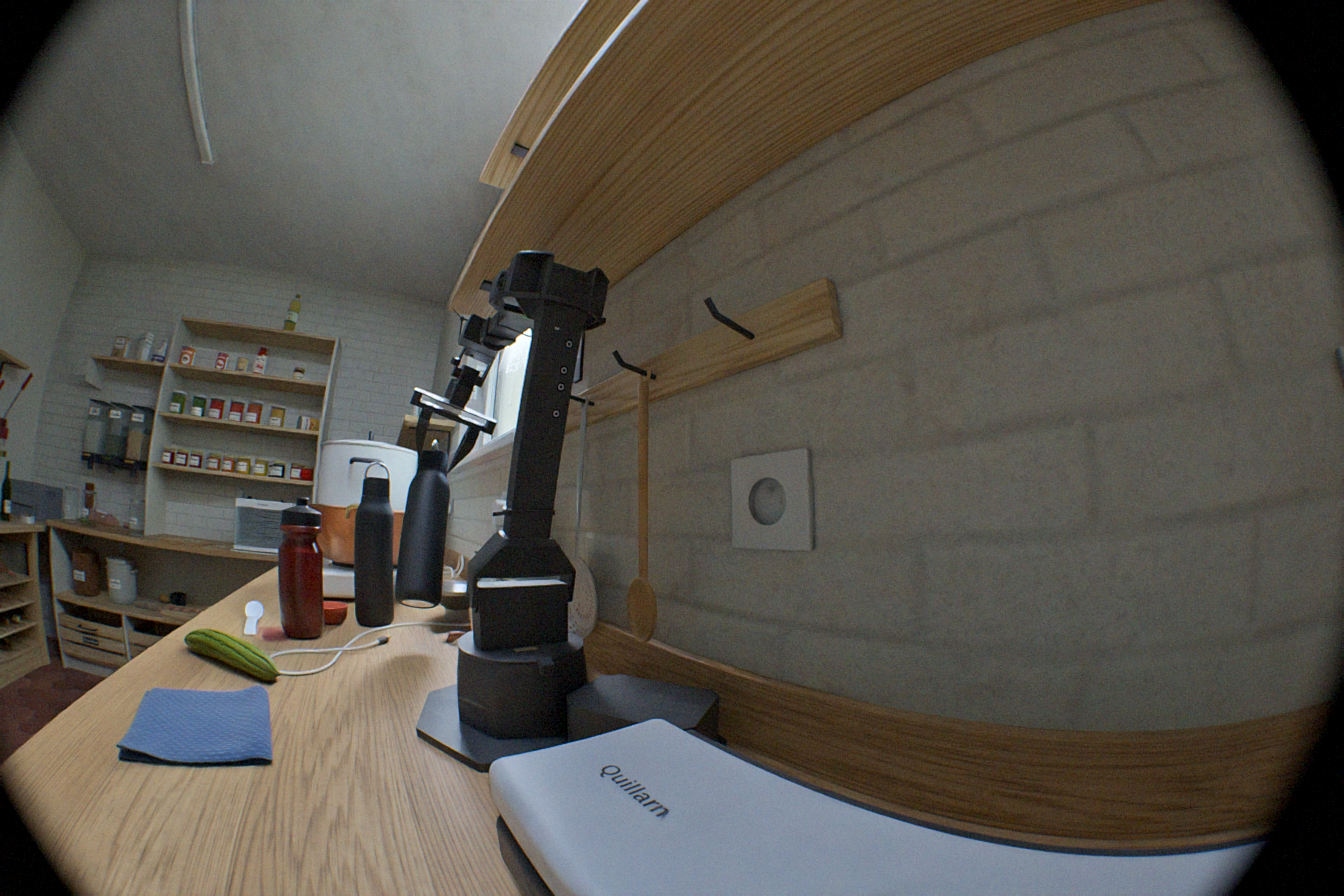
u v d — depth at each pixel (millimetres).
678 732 202
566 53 437
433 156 1360
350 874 107
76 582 695
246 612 453
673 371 434
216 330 1547
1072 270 155
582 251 508
